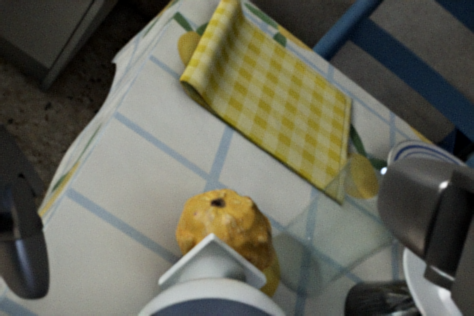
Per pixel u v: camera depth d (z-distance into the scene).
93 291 0.417
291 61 0.770
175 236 0.490
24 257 0.299
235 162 0.592
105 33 1.972
